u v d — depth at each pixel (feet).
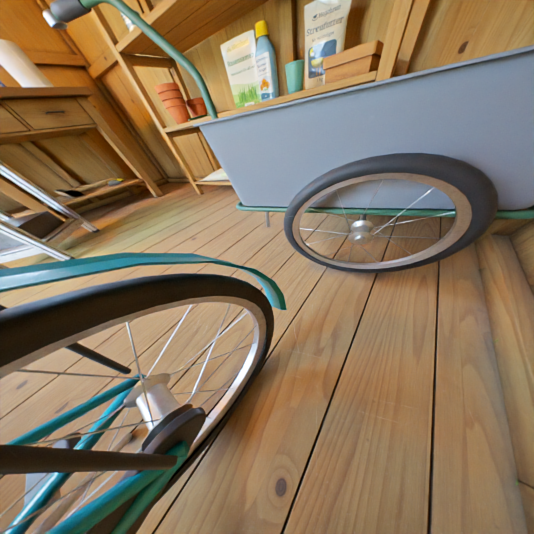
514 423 0.819
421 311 1.341
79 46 4.183
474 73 0.670
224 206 3.888
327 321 1.396
